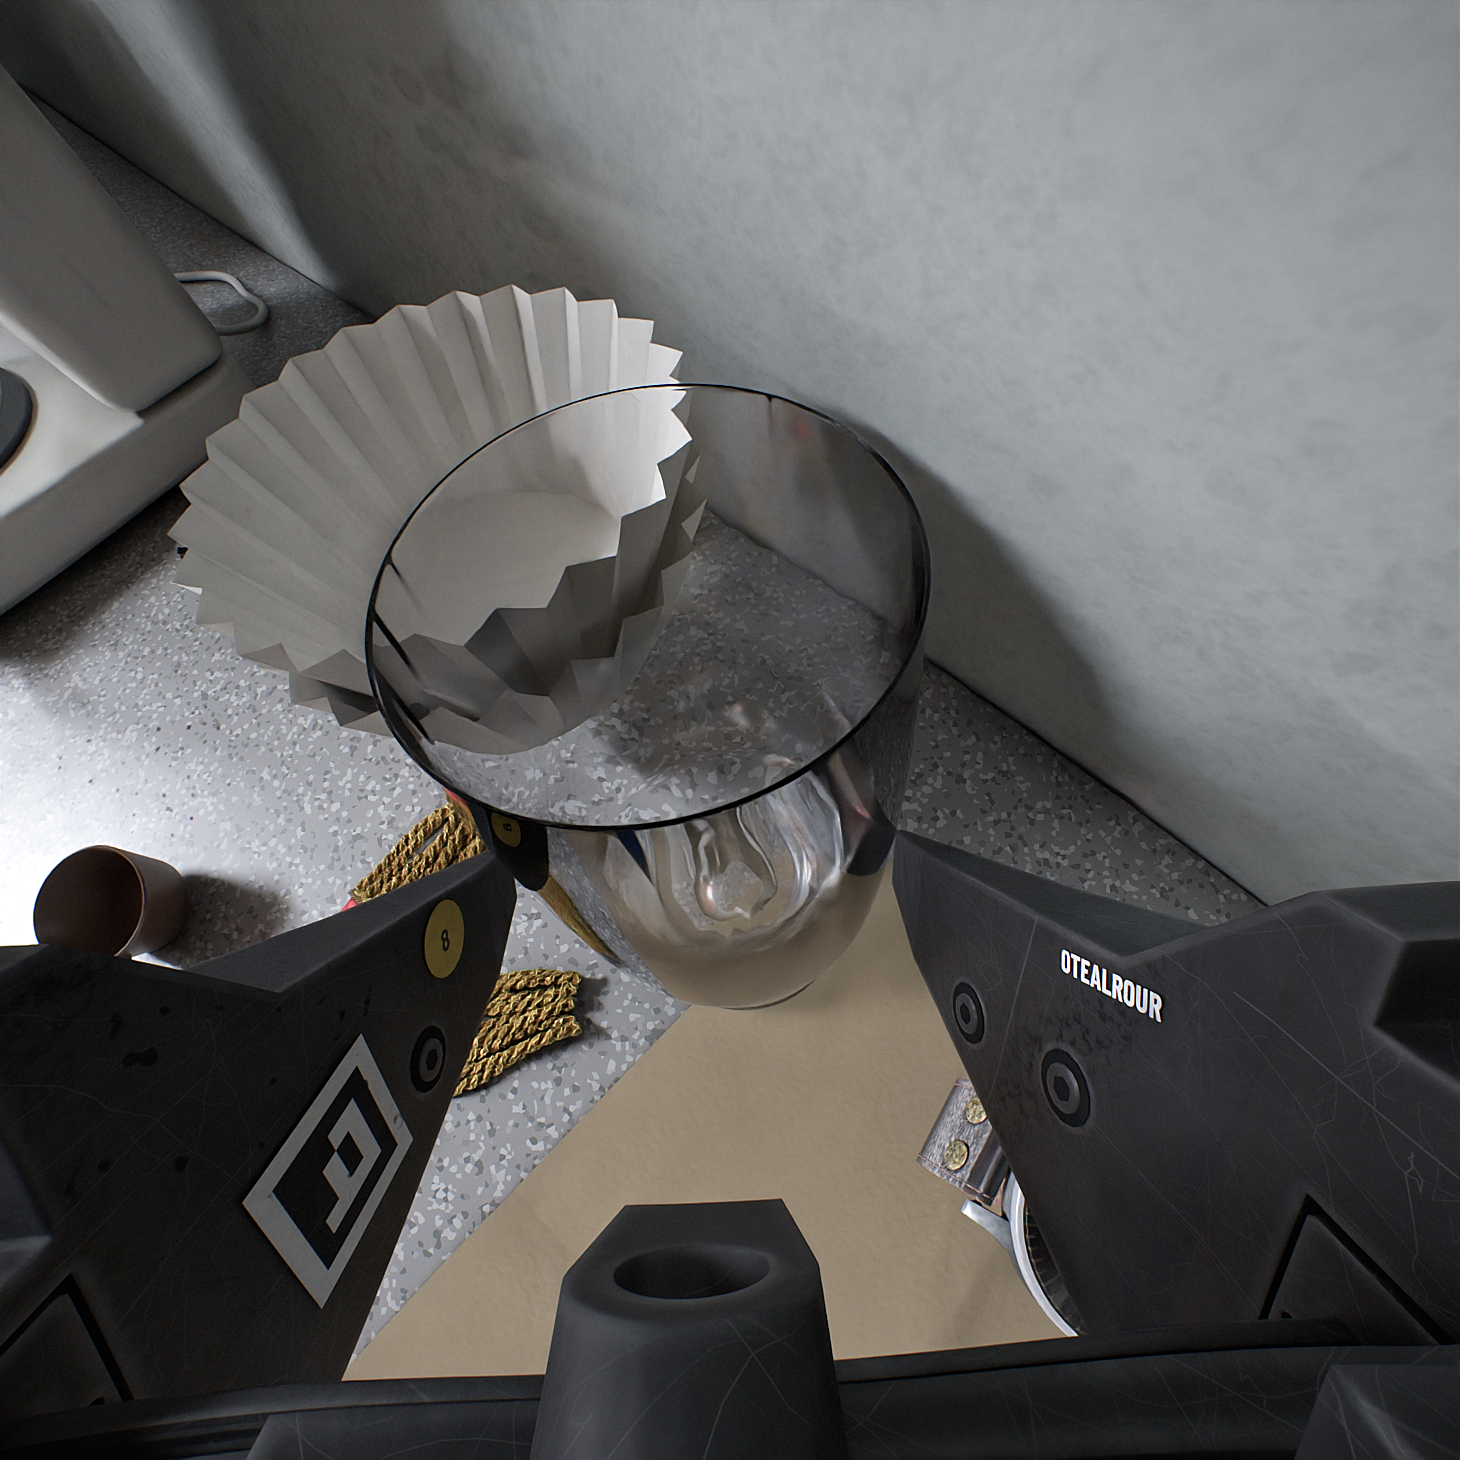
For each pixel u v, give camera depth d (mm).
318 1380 58
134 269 254
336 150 268
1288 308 101
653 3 135
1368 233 90
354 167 269
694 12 130
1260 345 107
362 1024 67
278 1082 55
